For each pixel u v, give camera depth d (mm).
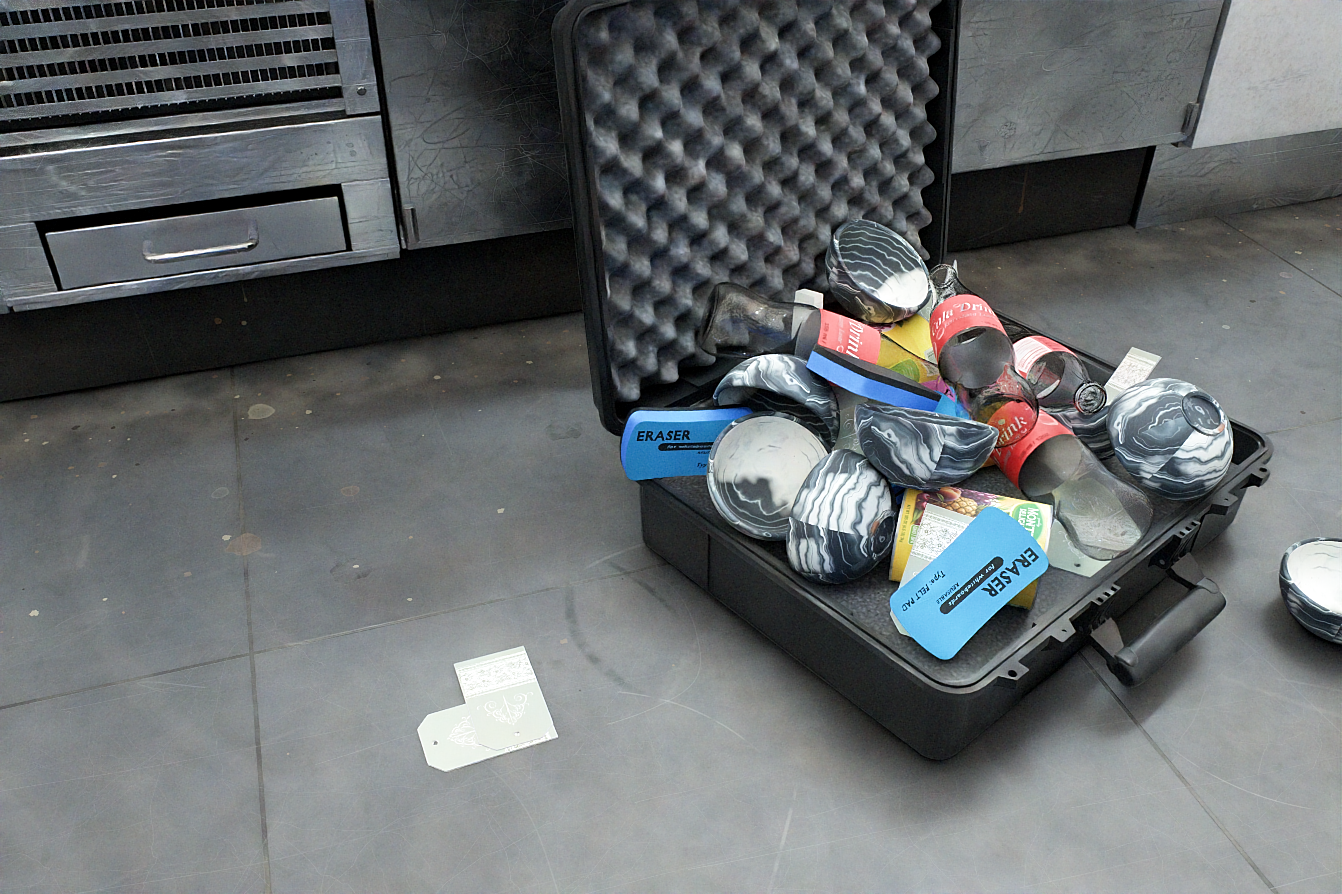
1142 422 900
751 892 756
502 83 1092
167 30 1027
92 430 1153
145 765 834
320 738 854
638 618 951
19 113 985
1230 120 1381
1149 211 1494
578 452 1127
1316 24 1341
